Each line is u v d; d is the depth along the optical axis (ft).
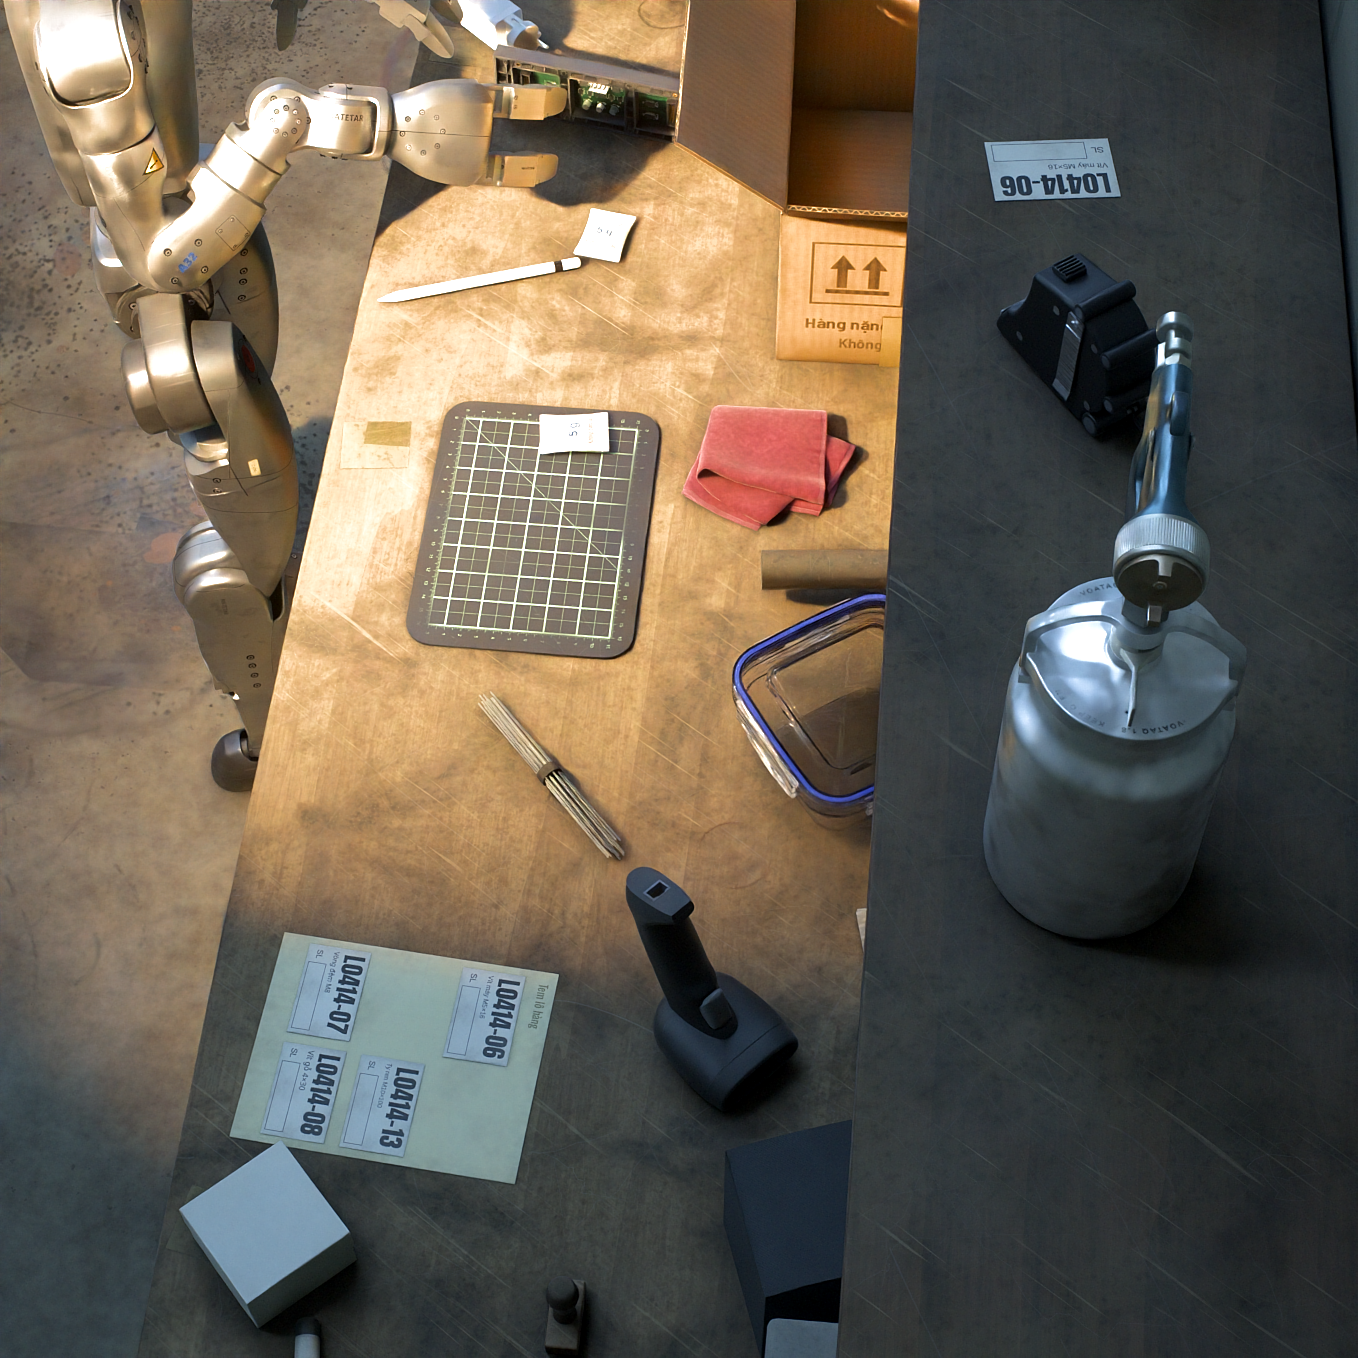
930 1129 3.552
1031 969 3.689
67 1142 8.537
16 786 9.324
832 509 6.626
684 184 7.279
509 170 6.915
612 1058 5.768
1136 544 3.085
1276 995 3.661
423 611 6.445
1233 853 3.793
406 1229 5.540
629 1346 5.390
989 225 4.504
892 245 6.502
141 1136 8.550
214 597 8.293
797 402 6.826
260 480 7.812
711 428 6.675
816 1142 5.222
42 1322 8.179
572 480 6.673
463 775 6.187
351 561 6.544
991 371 4.315
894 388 6.852
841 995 5.852
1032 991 3.669
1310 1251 3.442
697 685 6.327
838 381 6.866
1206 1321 3.389
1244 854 3.792
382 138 6.714
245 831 6.103
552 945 5.929
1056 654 3.390
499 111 6.883
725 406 6.738
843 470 6.689
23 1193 8.432
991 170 4.578
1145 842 3.478
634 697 6.308
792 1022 5.815
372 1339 5.400
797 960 5.903
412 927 5.957
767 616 6.440
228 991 5.865
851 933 5.941
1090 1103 3.571
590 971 5.891
